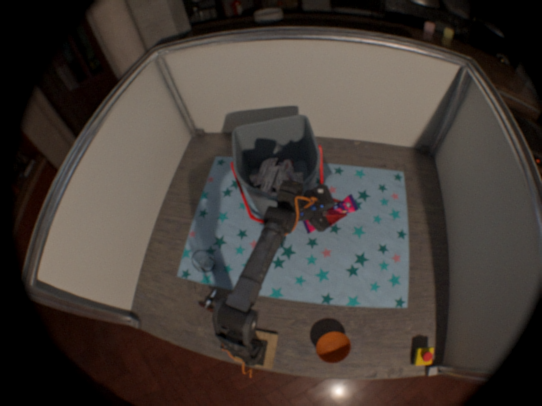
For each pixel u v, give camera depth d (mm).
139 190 934
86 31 1245
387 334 744
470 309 590
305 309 831
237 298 474
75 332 1503
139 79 799
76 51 1427
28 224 1977
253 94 1043
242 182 804
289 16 1458
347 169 1108
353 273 878
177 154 1203
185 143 1265
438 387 1122
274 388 1323
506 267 454
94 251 676
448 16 2575
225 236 1002
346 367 702
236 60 884
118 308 778
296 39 732
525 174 379
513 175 465
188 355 1469
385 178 1066
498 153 543
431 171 1062
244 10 3545
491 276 521
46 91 1875
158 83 930
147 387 1299
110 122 702
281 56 846
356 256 909
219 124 1249
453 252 817
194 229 1030
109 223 760
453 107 811
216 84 1009
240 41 763
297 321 811
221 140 1275
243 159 1017
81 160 594
